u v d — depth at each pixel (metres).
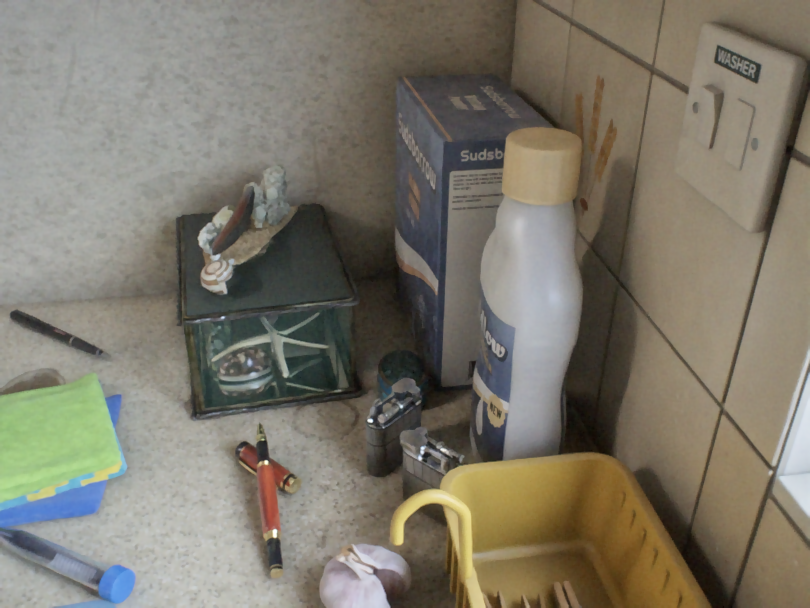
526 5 0.740
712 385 0.460
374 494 0.607
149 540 0.566
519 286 0.516
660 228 0.509
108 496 0.603
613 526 0.532
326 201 0.844
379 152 0.826
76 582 0.534
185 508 0.593
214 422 0.679
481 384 0.598
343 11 0.751
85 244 0.826
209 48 0.748
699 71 0.430
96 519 0.583
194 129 0.784
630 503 0.509
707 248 0.454
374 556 0.504
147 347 0.777
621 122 0.555
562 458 0.532
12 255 0.820
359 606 0.483
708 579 0.481
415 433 0.575
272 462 0.615
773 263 0.394
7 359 0.758
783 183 0.382
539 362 0.534
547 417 0.564
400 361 0.699
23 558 0.551
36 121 0.757
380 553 0.506
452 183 0.616
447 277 0.658
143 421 0.680
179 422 0.679
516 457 0.575
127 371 0.742
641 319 0.547
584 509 0.549
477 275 0.661
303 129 0.801
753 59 0.381
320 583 0.503
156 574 0.540
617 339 0.590
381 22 0.761
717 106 0.411
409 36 0.772
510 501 0.537
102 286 0.853
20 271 0.830
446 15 0.767
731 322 0.435
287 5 0.740
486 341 0.567
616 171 0.569
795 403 0.388
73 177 0.789
